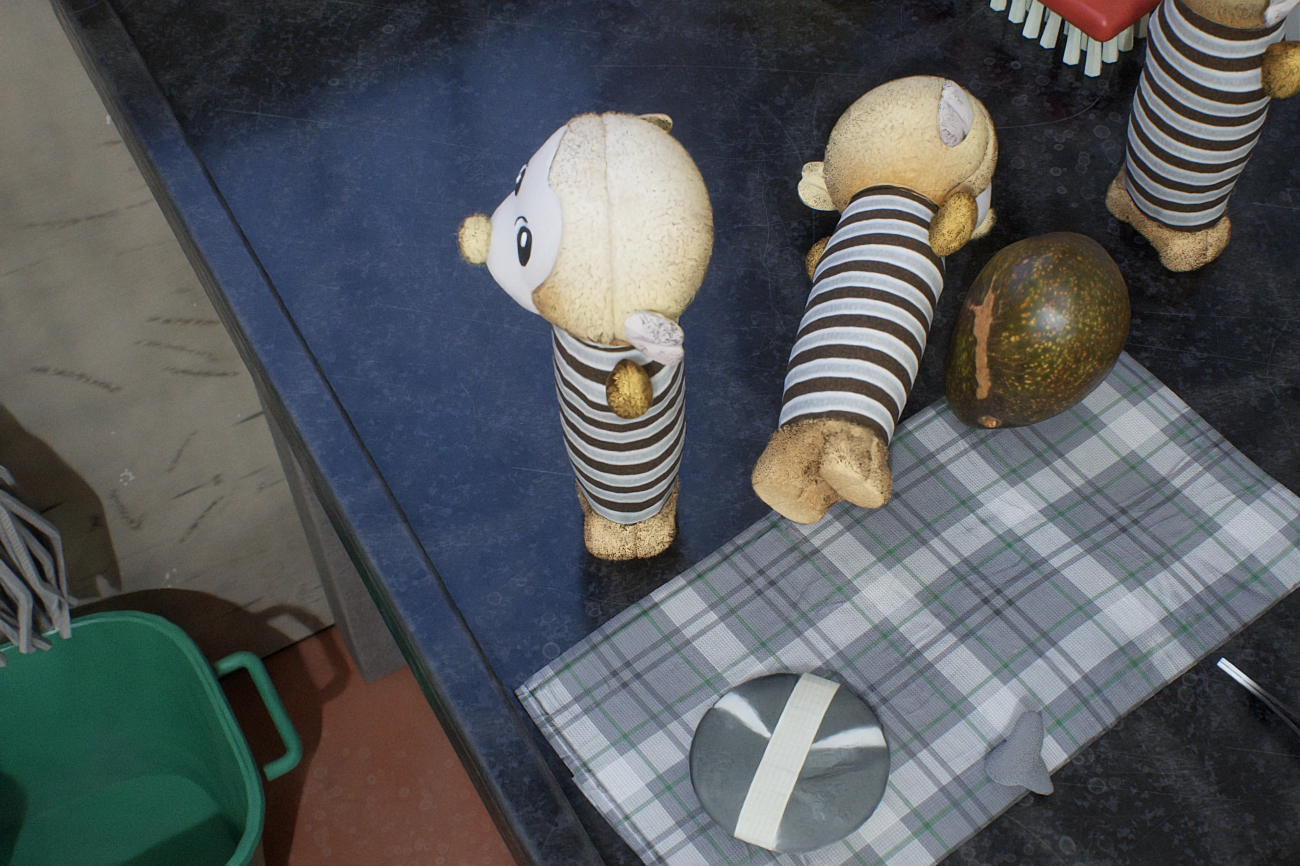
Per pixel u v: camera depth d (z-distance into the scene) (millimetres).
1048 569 822
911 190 862
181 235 954
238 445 1472
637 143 662
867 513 840
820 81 993
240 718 1679
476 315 910
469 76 1000
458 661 789
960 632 805
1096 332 804
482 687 782
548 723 785
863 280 833
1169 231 899
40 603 1336
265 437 1481
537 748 768
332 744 1663
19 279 1232
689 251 664
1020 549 827
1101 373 819
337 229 942
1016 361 812
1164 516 836
